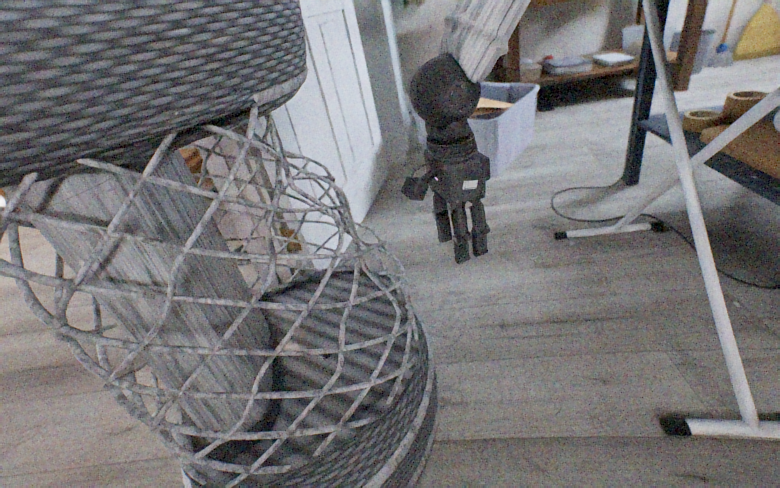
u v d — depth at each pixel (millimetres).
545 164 1787
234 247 1606
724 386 793
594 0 2646
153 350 434
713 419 745
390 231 1511
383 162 1891
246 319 665
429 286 1194
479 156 448
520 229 1373
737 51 2625
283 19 443
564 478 696
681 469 686
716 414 752
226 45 387
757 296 967
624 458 709
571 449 732
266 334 778
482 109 1817
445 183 451
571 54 2832
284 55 454
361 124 1639
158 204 472
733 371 723
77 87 321
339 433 616
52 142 325
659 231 1234
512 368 897
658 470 688
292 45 467
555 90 2801
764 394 773
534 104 1954
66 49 311
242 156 421
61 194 393
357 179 1563
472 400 845
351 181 1503
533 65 2431
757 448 700
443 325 1046
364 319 842
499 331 996
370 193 1703
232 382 583
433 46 2853
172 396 472
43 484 874
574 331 957
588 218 1360
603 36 2760
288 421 662
